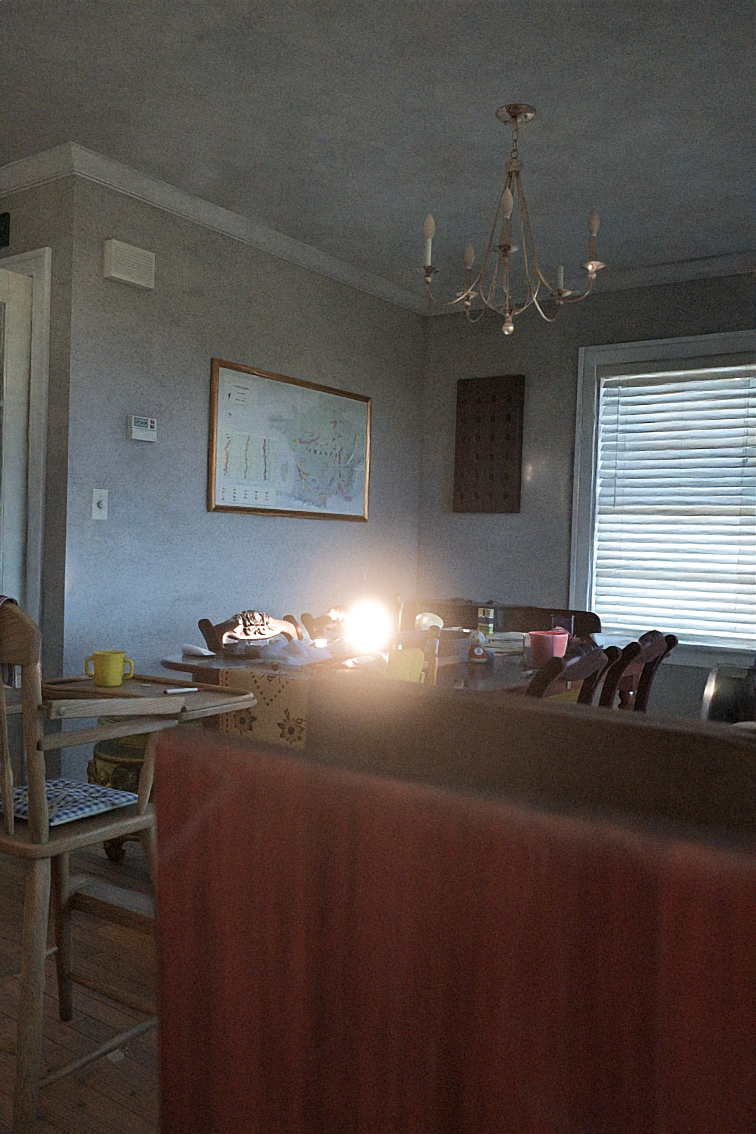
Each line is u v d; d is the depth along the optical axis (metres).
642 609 4.505
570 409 4.680
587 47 2.504
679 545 4.402
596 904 0.256
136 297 3.550
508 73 2.655
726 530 4.267
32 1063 1.485
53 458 3.383
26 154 3.332
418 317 5.123
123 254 3.428
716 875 0.238
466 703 0.496
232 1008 0.343
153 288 3.551
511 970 0.273
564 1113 0.266
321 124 3.016
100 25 2.475
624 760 0.445
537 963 0.268
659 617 4.435
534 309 4.793
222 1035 0.347
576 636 3.519
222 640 2.851
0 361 3.363
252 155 3.276
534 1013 0.269
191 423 3.804
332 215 3.848
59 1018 2.083
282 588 4.303
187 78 2.744
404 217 3.844
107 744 2.984
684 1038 0.244
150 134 3.133
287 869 0.323
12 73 2.749
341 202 3.698
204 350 3.845
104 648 3.499
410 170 3.361
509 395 4.812
